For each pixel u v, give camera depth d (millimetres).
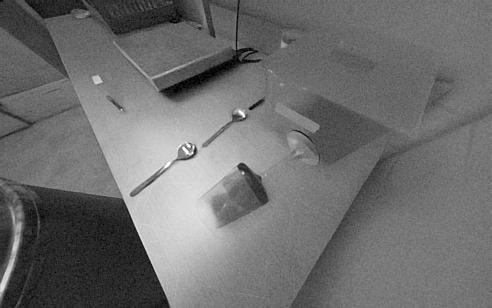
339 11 339
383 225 279
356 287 229
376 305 189
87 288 261
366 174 282
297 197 258
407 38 290
